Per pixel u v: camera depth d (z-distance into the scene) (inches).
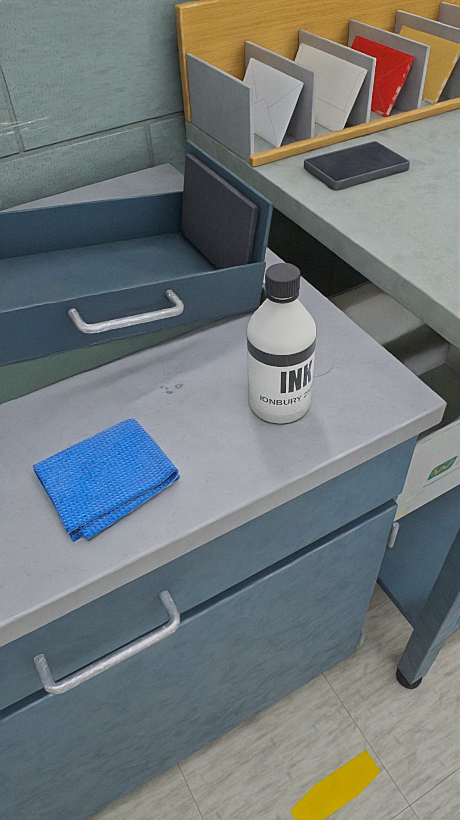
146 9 32.66
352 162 30.77
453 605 32.49
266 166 31.84
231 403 23.06
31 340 21.82
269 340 19.45
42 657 20.12
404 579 39.41
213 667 29.13
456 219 27.31
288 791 38.66
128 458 20.80
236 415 22.61
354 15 37.28
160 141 38.02
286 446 21.47
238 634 28.00
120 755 30.62
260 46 33.96
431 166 31.12
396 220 27.44
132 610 21.44
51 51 31.66
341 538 26.87
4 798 26.69
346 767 39.47
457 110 36.29
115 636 22.05
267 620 28.72
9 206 35.82
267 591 26.47
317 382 23.66
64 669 21.71
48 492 19.87
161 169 37.42
